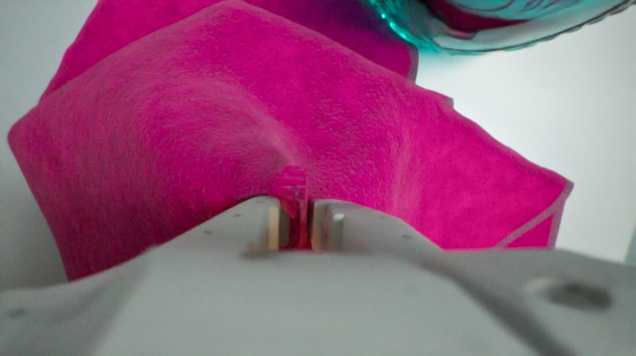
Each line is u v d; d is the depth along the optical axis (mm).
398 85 158
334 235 95
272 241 97
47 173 162
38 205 176
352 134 140
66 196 160
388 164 140
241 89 144
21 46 182
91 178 147
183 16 180
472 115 192
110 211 142
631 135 195
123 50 158
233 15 157
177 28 159
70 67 177
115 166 135
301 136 140
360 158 135
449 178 174
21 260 192
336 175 130
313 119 144
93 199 149
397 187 147
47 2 181
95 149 142
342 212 95
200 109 126
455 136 169
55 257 193
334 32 180
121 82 142
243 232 80
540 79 191
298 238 99
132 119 130
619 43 190
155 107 129
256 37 154
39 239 192
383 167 138
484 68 189
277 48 153
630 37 190
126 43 176
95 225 151
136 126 128
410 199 161
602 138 195
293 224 101
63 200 162
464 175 175
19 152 166
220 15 158
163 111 127
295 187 103
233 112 127
